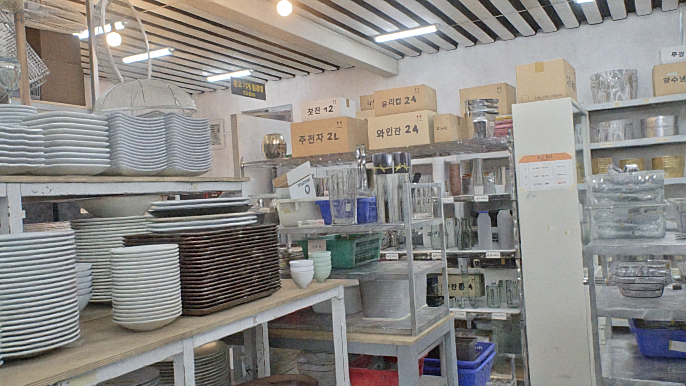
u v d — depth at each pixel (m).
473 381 2.304
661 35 5.356
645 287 1.964
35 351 1.055
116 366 1.085
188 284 1.382
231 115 4.670
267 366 1.979
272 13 4.399
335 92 6.852
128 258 1.231
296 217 2.243
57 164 1.424
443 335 2.215
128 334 1.243
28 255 1.066
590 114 5.619
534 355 3.609
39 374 0.977
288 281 1.903
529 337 3.620
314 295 1.705
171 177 1.699
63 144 1.435
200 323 1.309
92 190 1.472
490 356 2.463
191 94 7.799
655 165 5.113
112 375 1.076
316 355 2.399
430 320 2.042
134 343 1.155
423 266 2.100
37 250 1.064
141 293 1.230
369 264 2.264
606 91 5.232
